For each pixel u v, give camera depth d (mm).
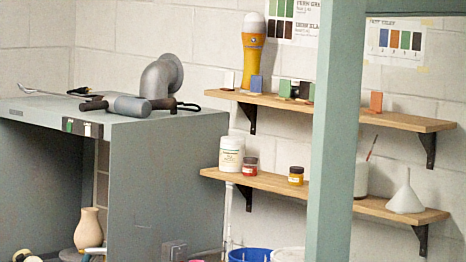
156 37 4109
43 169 4101
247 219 3887
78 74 4418
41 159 4087
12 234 4041
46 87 4342
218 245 3958
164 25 4076
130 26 4197
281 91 3596
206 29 3939
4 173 3974
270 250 3769
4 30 4158
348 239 2675
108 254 3570
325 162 2567
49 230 4165
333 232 2628
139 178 3621
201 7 3946
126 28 4212
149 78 3981
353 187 2663
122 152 3548
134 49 4193
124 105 3633
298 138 3705
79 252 3675
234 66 3866
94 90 4363
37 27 4267
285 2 3690
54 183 4149
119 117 3630
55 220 4179
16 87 4237
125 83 4242
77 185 4233
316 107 2556
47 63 4328
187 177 3787
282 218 3781
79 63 4409
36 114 3739
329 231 2617
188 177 3791
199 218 3863
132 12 4183
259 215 3849
